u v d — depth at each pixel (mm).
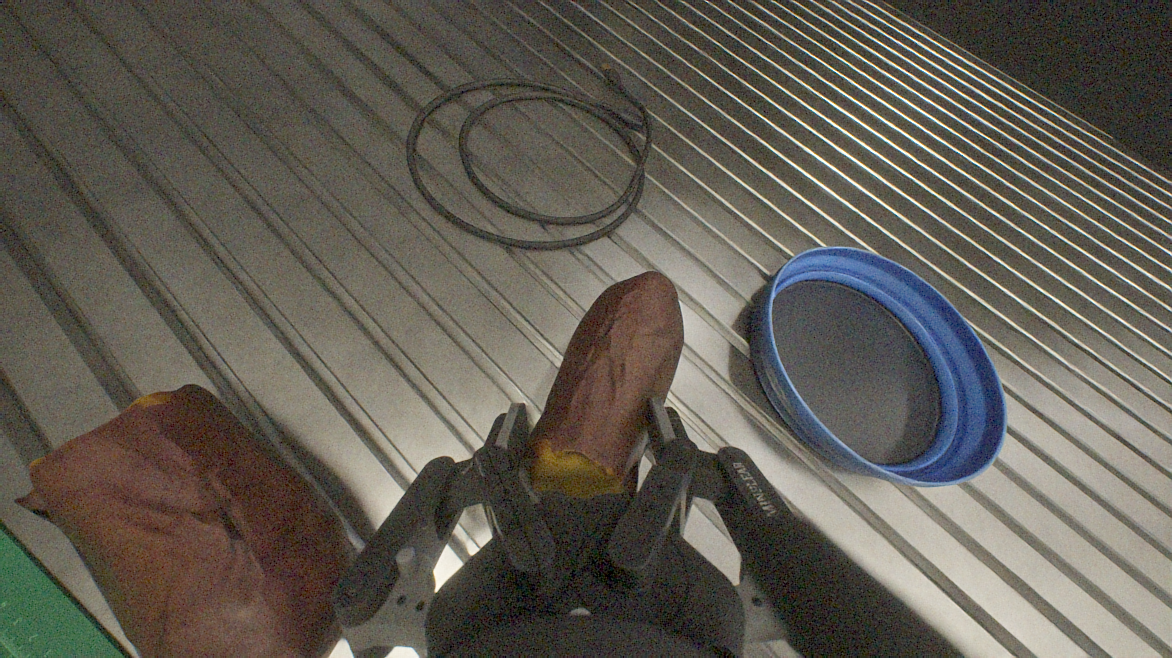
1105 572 249
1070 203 441
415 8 377
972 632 218
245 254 237
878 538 231
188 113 274
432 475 138
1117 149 524
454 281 255
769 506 116
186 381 201
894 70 508
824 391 264
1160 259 423
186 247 232
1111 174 493
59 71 281
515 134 326
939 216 385
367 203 269
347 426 205
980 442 248
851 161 405
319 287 236
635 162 338
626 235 300
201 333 214
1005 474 276
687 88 406
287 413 203
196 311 217
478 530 195
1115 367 335
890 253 347
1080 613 234
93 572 164
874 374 277
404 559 105
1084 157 500
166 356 204
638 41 426
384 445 215
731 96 414
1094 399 314
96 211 244
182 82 285
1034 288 366
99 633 155
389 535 113
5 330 196
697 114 386
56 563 163
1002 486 262
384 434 207
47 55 288
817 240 338
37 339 197
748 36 477
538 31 408
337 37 350
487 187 295
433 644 86
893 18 588
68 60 275
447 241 268
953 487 255
